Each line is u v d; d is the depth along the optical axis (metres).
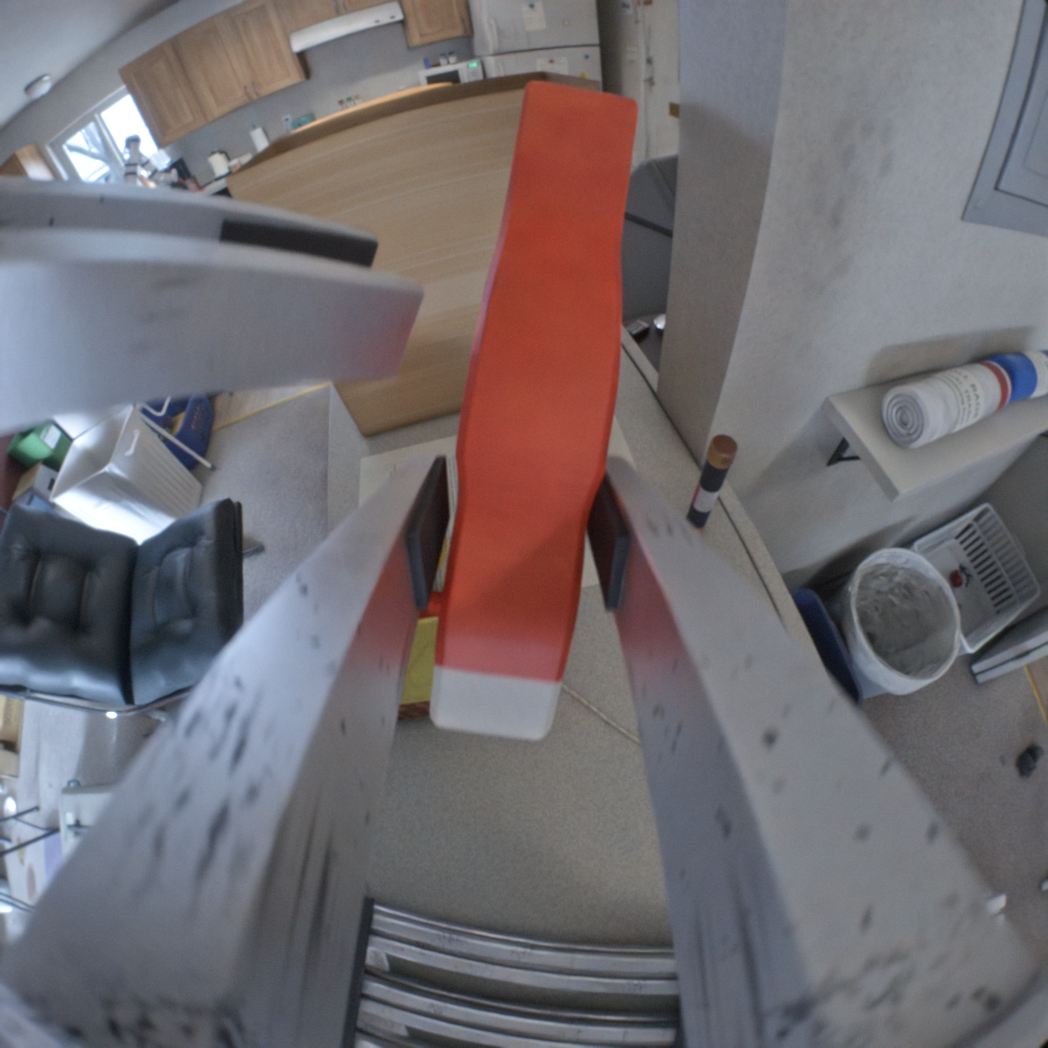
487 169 0.297
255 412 2.085
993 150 0.147
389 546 0.060
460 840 0.296
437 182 0.300
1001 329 0.340
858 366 0.358
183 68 1.590
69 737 1.277
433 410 0.515
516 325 0.078
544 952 0.221
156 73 1.519
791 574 0.935
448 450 0.497
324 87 2.264
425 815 0.309
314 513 1.671
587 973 0.211
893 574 0.904
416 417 0.519
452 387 0.492
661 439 0.463
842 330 0.313
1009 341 0.363
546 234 0.086
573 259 0.084
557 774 0.314
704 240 0.290
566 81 0.297
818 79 0.138
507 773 0.320
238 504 1.386
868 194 0.201
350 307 0.059
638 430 0.474
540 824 0.296
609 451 0.464
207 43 1.508
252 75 1.832
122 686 1.008
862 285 0.271
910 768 0.877
